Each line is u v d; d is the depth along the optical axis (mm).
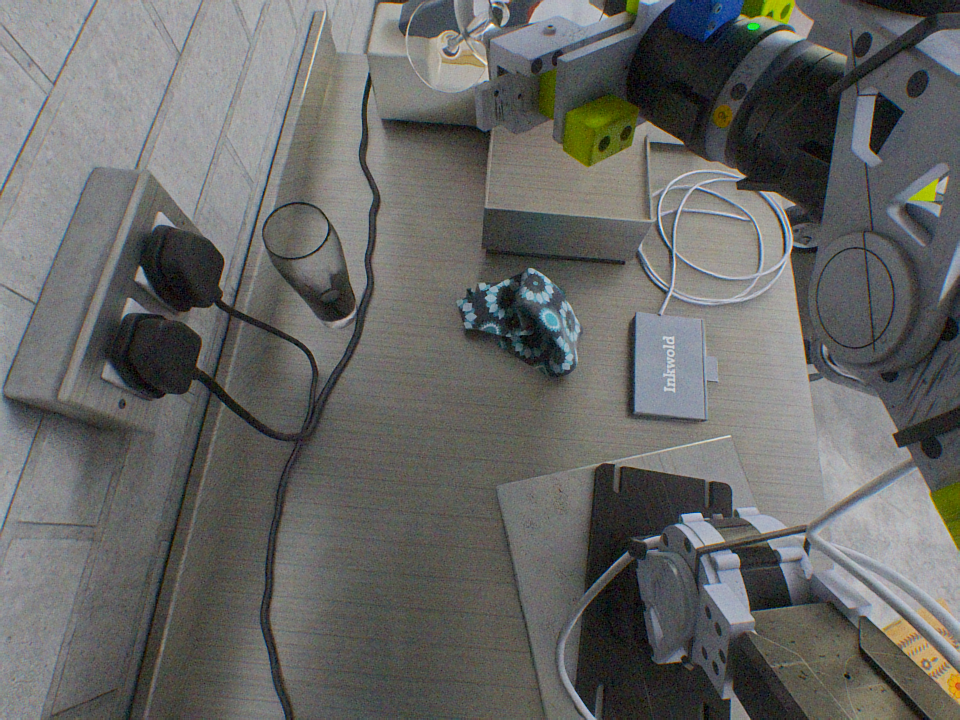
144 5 340
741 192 636
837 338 168
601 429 528
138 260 305
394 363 546
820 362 1233
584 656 431
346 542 484
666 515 473
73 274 281
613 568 375
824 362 1233
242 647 451
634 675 427
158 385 302
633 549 363
